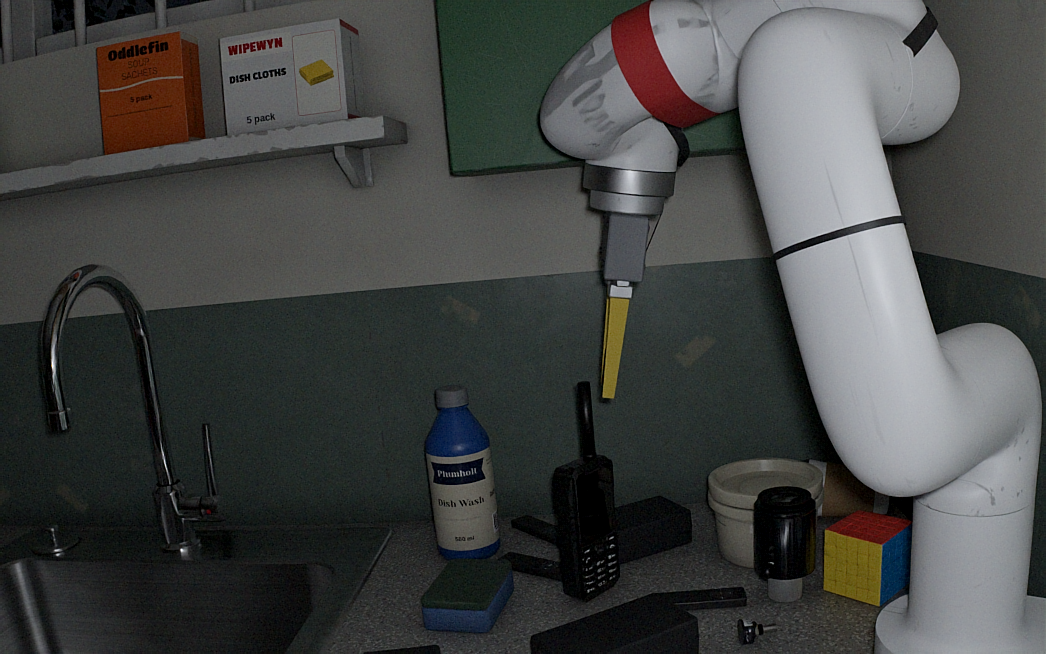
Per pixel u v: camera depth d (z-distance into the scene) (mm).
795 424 986
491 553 904
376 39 955
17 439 1063
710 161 950
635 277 686
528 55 799
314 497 1041
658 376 989
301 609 928
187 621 942
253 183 989
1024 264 635
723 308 972
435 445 884
